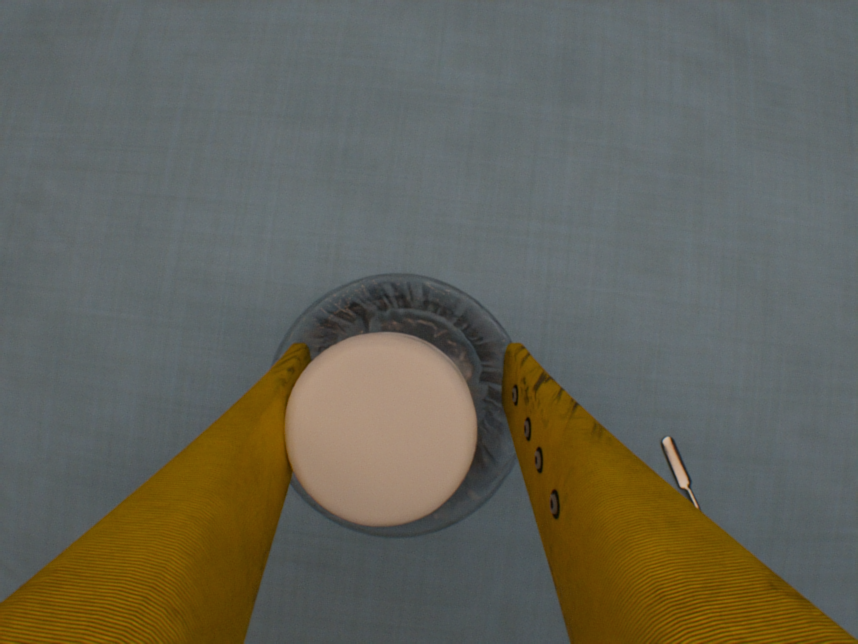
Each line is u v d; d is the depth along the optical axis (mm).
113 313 211
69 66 220
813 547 205
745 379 211
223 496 53
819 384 211
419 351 77
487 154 217
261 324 211
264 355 210
